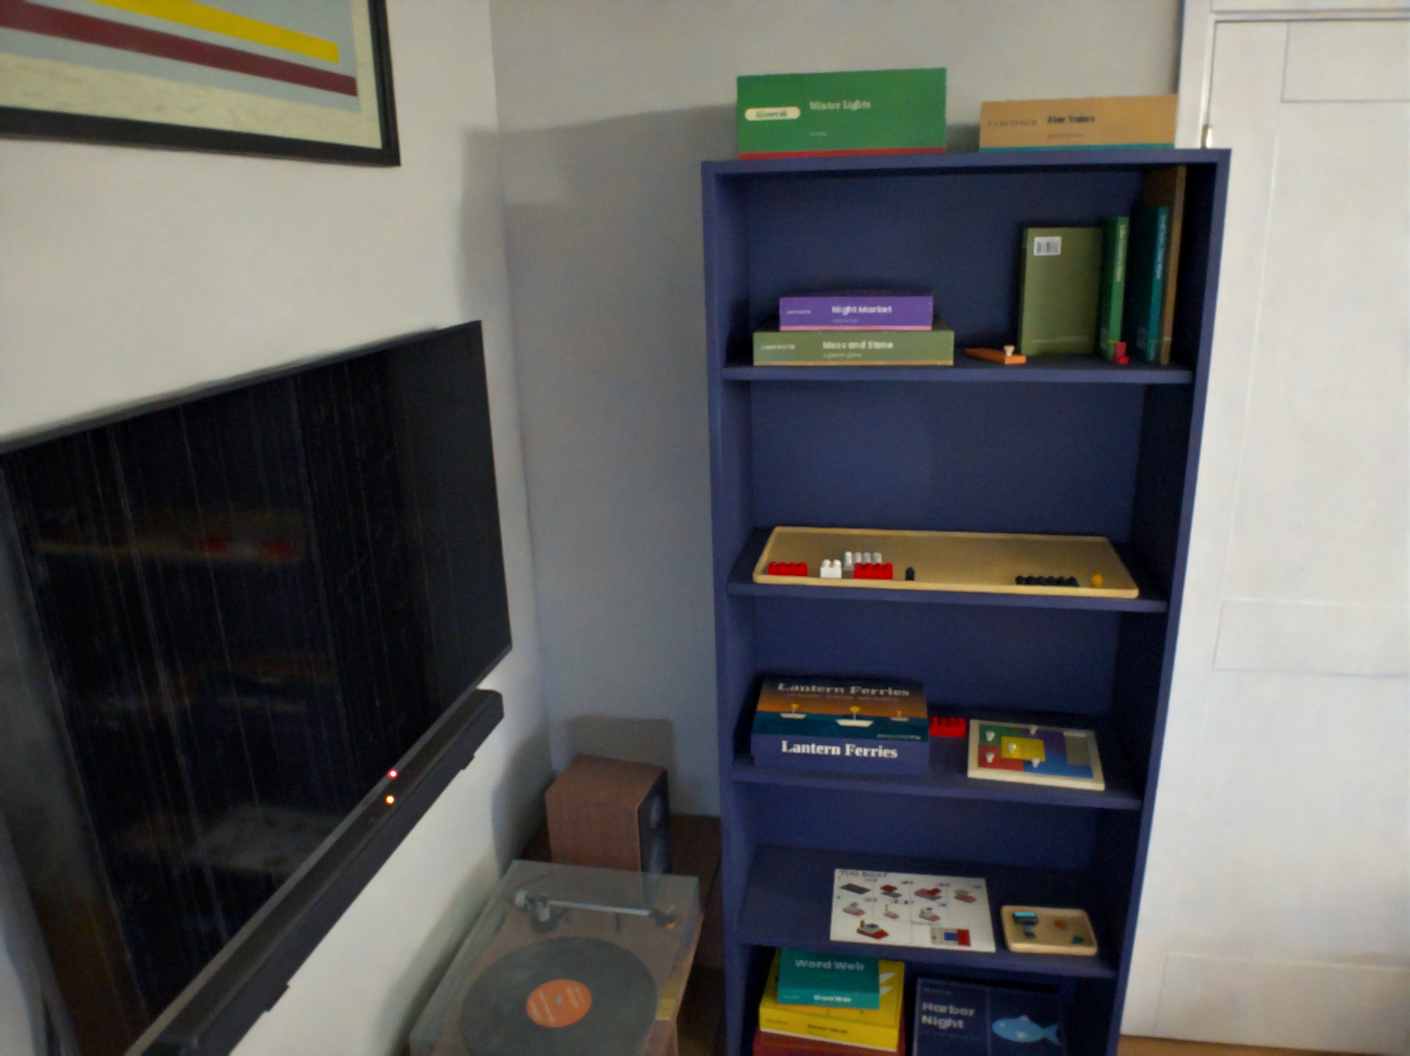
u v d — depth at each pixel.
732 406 1.610
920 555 1.688
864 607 1.873
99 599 0.802
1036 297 1.517
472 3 1.628
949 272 1.661
